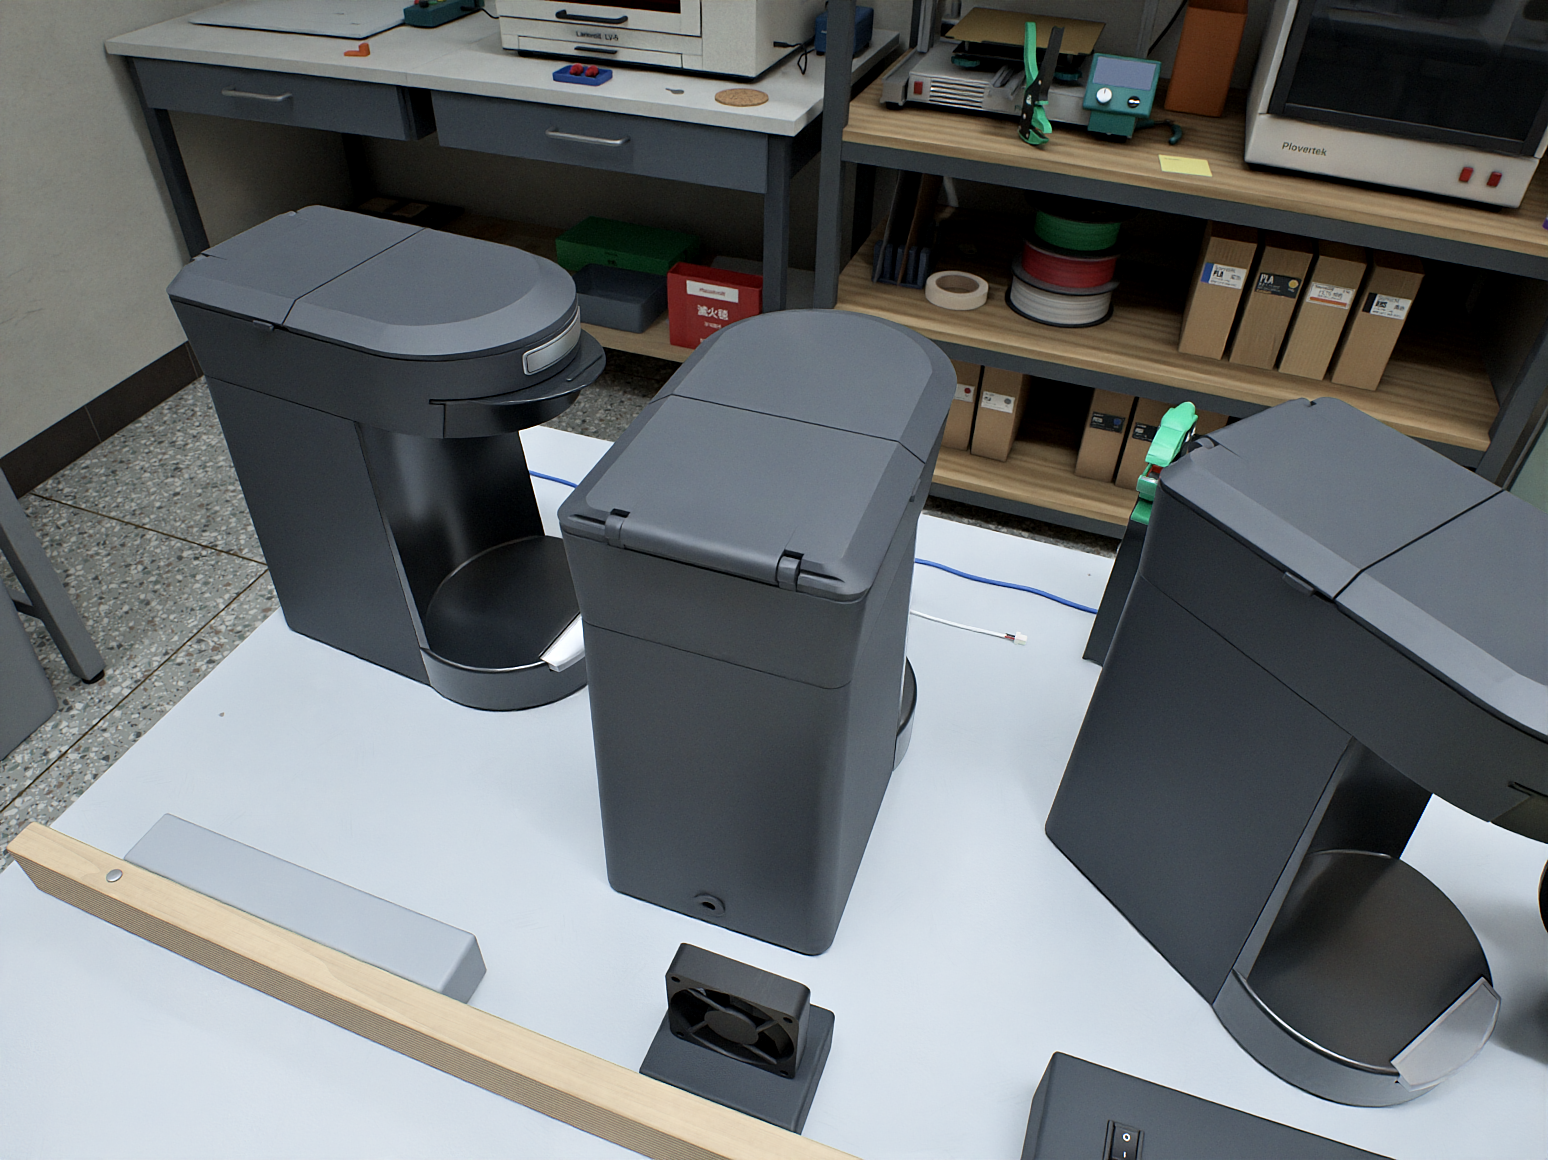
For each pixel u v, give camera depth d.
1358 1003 0.489
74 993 0.516
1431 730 0.371
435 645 0.659
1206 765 0.477
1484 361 1.911
